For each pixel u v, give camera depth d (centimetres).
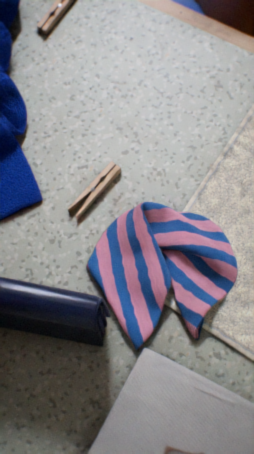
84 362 77.4
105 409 75.6
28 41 91.0
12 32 91.6
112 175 83.2
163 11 91.6
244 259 79.7
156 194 83.2
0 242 82.4
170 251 79.3
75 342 78.1
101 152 85.4
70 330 72.8
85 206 82.1
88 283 80.2
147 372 74.1
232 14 108.8
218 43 89.4
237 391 75.5
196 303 76.9
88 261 80.4
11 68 89.8
